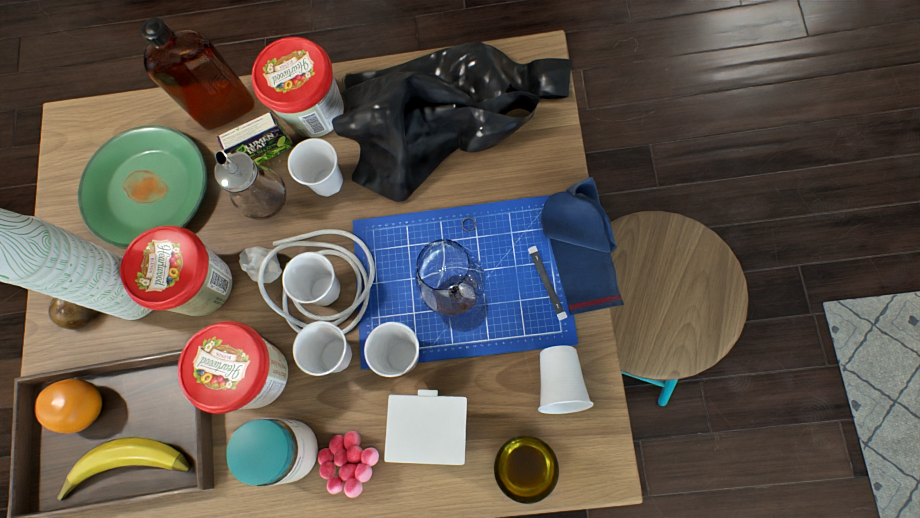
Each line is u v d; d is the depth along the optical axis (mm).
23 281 734
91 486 889
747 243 1665
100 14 2044
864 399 1537
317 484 866
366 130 896
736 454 1535
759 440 1539
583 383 826
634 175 1742
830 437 1527
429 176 969
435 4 1942
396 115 882
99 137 1039
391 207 962
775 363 1581
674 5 1866
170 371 921
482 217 941
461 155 973
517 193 949
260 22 1982
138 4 2041
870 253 1630
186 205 978
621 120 1787
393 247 942
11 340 1781
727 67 1800
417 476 857
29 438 908
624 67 1829
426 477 855
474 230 937
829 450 1520
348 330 912
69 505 885
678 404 1577
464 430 770
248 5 2002
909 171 1676
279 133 953
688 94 1789
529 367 881
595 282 900
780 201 1686
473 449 859
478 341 894
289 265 873
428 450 768
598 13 1882
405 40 1919
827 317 1594
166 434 898
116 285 859
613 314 1192
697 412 1568
